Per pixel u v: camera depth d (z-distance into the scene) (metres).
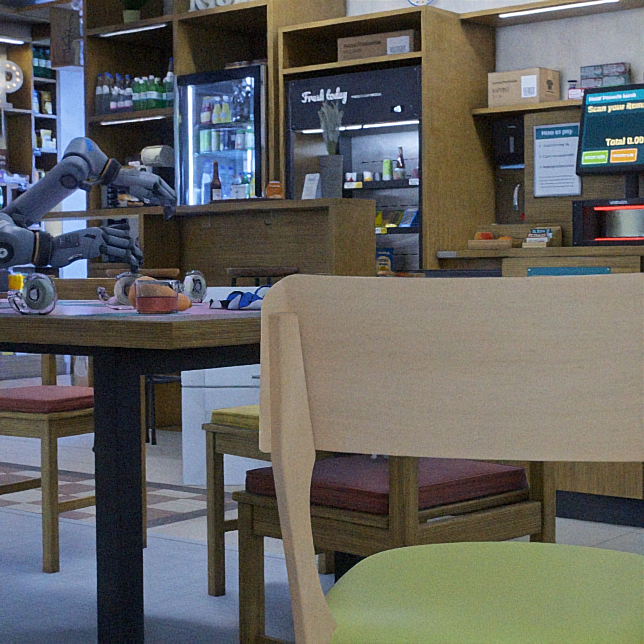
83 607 3.300
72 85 10.606
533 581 1.565
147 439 6.424
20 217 2.420
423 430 1.328
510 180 7.821
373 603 1.486
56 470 3.674
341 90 7.691
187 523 4.398
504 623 1.402
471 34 7.644
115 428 2.305
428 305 1.286
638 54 7.290
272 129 8.013
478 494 2.274
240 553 2.356
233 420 3.302
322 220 6.528
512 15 7.463
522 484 2.362
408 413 1.329
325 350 1.364
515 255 4.427
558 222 5.023
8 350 3.034
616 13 7.362
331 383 1.372
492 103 7.597
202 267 7.047
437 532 2.137
